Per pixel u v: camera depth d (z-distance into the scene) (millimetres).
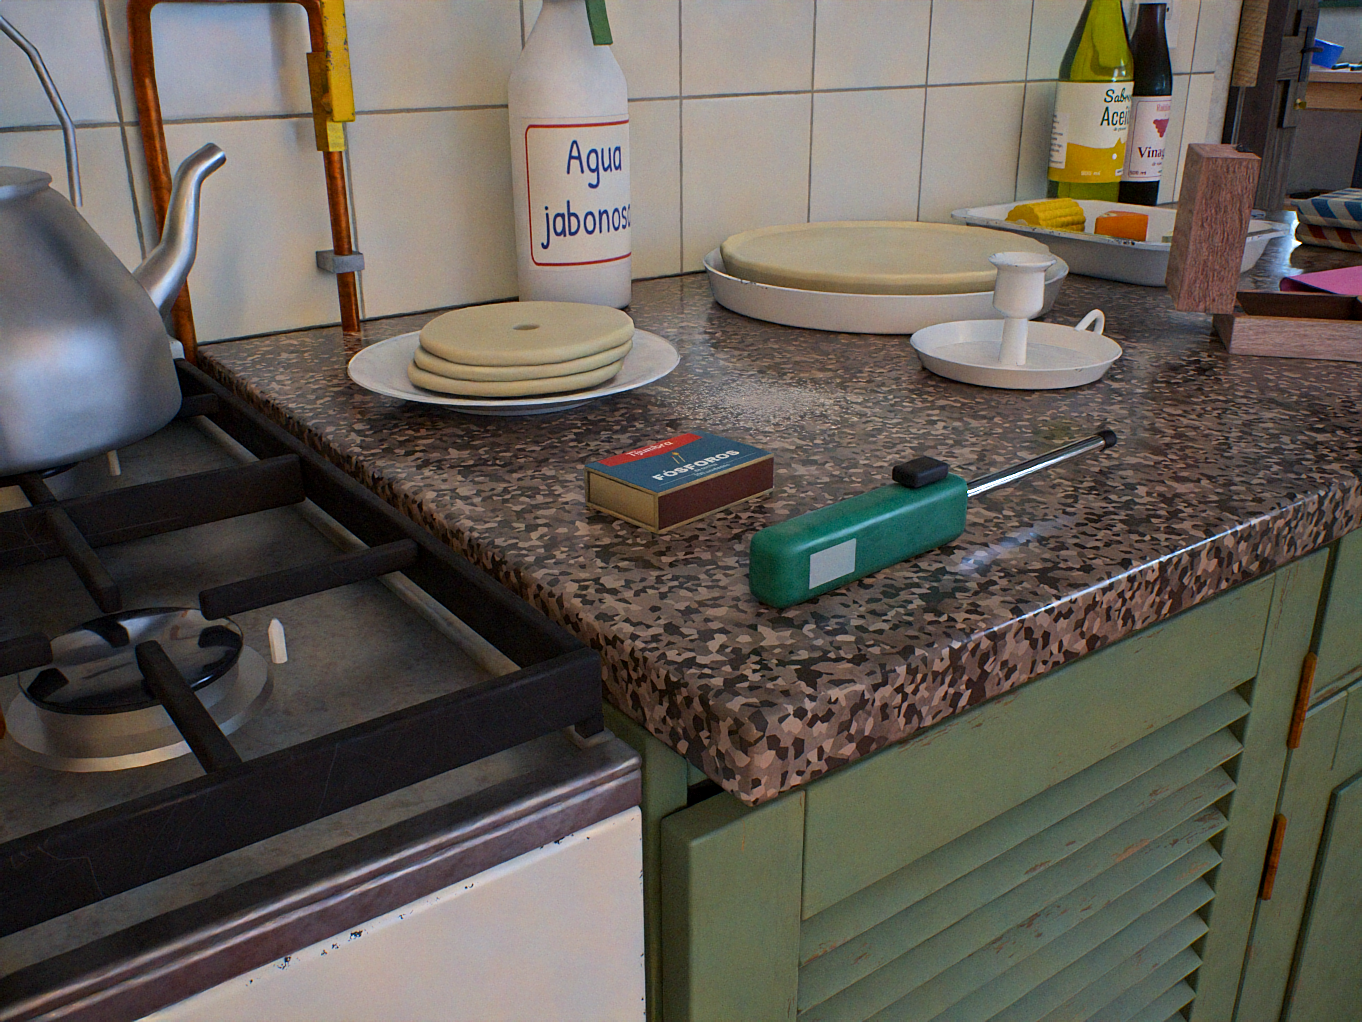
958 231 1062
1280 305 881
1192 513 554
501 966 399
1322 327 795
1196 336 865
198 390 741
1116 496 574
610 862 414
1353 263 1120
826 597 475
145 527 566
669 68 1022
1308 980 900
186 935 329
